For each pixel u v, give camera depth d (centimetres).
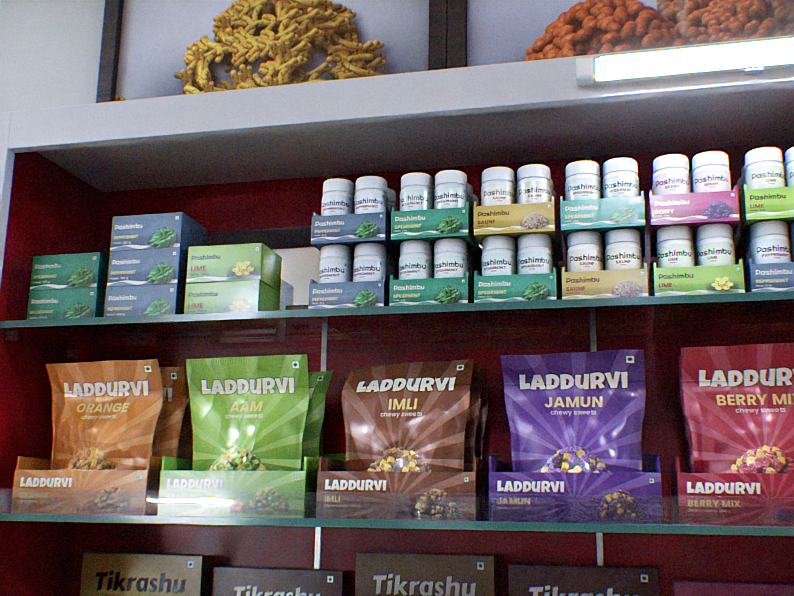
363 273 119.6
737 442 106.7
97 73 167.4
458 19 149.7
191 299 126.8
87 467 124.5
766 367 108.9
